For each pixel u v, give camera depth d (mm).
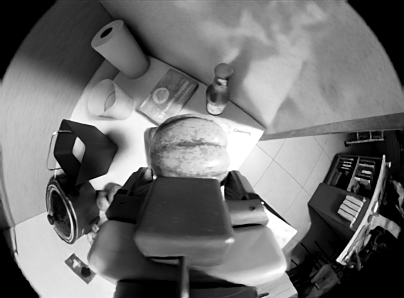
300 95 178
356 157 851
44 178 295
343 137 1259
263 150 1321
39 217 259
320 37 60
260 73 206
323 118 171
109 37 188
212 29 161
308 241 1379
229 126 420
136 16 179
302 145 1300
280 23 83
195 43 227
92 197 398
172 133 115
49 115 231
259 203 78
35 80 107
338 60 65
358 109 84
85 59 244
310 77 127
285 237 495
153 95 387
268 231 57
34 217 226
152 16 171
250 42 148
